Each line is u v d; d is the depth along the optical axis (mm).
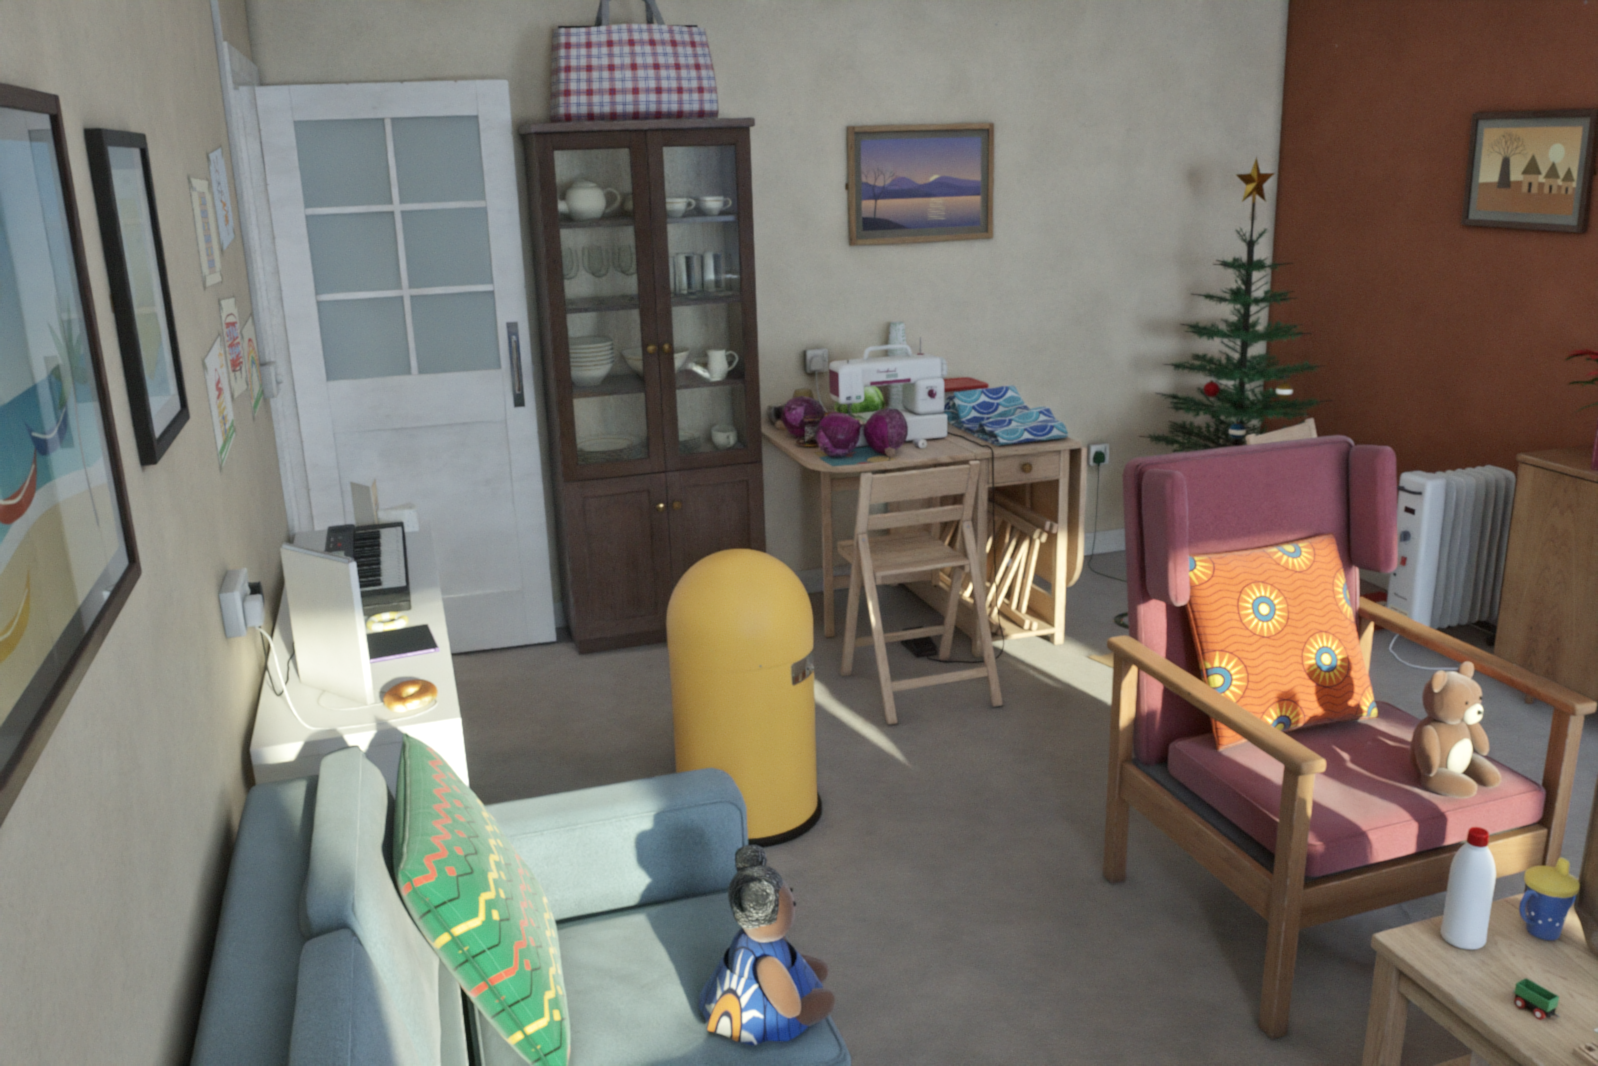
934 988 2718
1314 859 2436
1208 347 5474
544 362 4512
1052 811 3427
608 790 2369
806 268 4830
